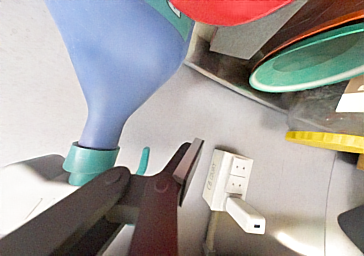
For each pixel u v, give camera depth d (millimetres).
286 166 335
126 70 80
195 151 59
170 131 213
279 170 327
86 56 76
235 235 283
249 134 284
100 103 80
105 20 73
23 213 79
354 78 185
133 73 81
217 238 266
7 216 78
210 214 257
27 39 151
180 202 52
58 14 75
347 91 184
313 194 374
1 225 78
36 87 153
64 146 163
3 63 147
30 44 151
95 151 81
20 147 153
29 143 154
